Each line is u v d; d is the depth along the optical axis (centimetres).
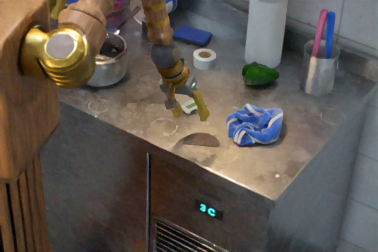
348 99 240.0
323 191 249.9
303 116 232.7
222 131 225.8
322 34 233.5
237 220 220.6
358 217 284.1
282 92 241.3
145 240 248.8
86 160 244.8
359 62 247.1
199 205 225.3
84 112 230.2
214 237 229.8
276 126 221.2
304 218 243.0
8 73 165.1
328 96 240.7
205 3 269.1
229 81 244.4
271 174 212.8
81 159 246.0
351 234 290.1
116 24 266.5
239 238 223.9
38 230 207.6
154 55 198.8
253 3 239.1
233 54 255.8
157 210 238.1
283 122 230.1
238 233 223.1
